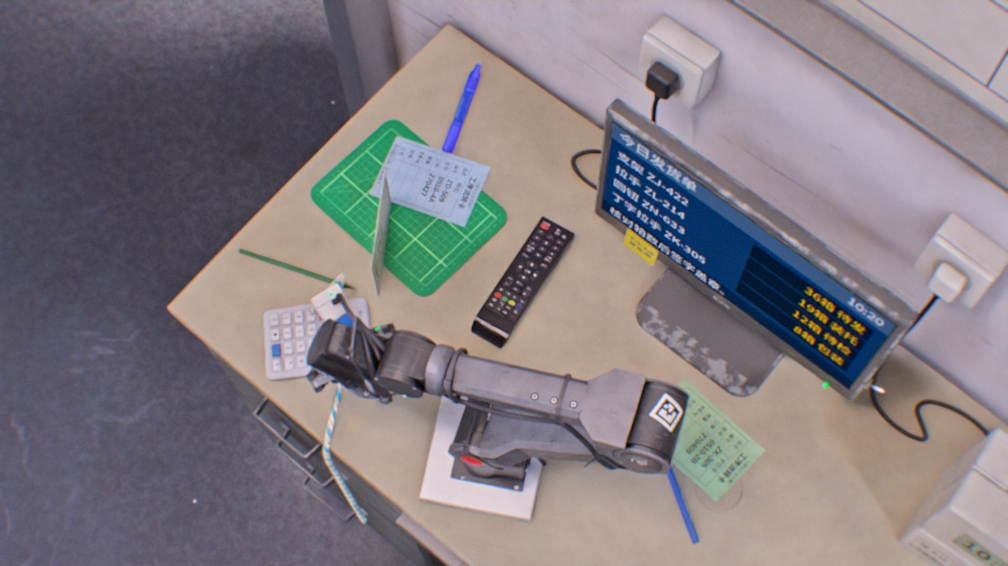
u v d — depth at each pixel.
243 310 1.736
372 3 1.993
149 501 2.392
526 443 1.444
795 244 1.377
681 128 1.703
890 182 1.455
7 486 2.401
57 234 2.610
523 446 1.448
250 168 2.665
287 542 2.362
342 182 1.806
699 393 1.686
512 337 1.719
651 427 1.274
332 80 2.746
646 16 1.545
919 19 1.183
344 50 2.073
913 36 1.208
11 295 2.557
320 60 2.766
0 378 2.487
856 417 1.673
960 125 1.216
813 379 1.694
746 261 1.488
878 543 1.607
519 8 1.751
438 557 1.638
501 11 1.794
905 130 1.357
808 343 1.541
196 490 2.400
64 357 2.505
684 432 1.660
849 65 1.242
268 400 1.806
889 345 1.400
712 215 1.458
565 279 1.751
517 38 1.826
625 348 1.712
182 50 2.781
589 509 1.629
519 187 1.805
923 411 1.675
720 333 1.705
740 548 1.607
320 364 1.393
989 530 1.391
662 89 1.513
